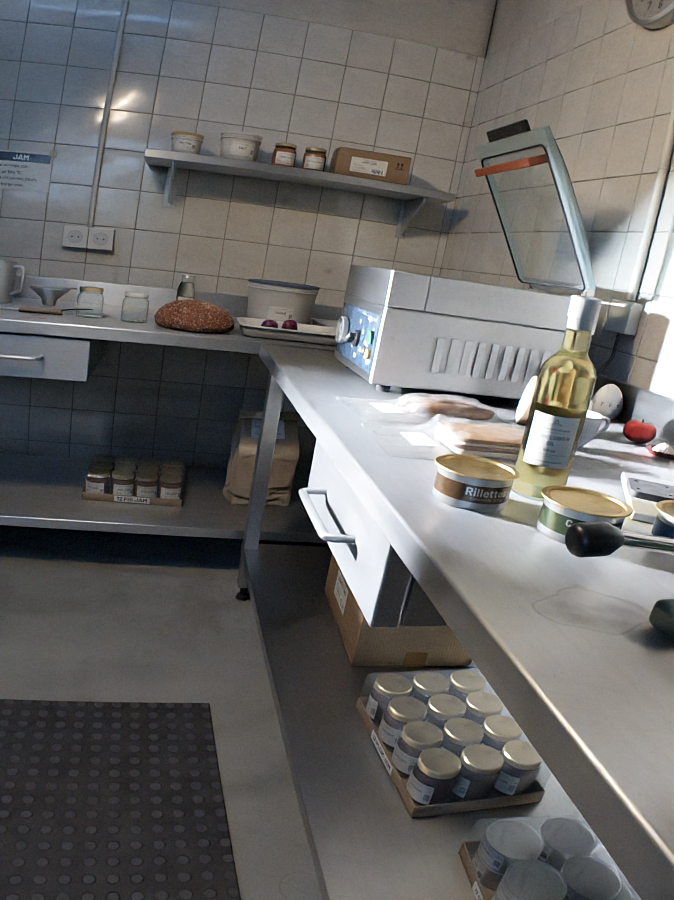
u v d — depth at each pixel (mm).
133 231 2337
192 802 1232
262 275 2484
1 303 2087
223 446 2693
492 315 1339
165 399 2582
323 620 1651
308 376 1440
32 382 2462
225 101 2229
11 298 2115
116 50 2079
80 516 2044
